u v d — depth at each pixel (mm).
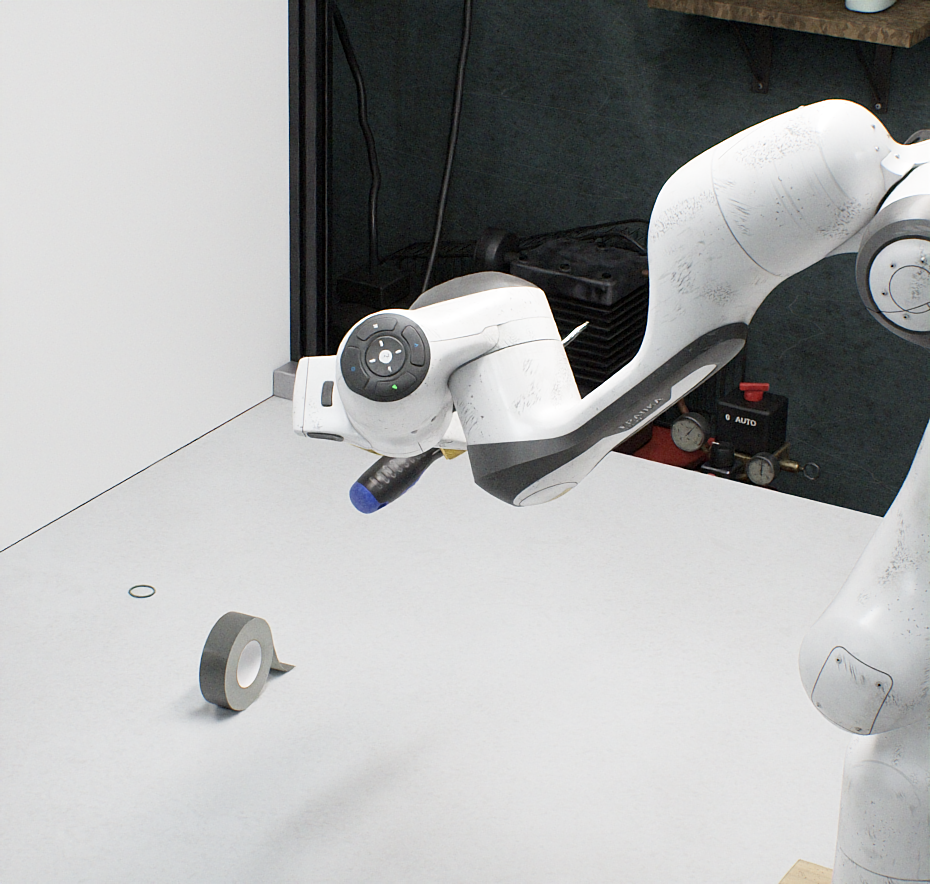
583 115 3841
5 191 2711
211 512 2944
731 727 2519
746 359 3840
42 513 2892
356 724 2508
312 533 2899
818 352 3775
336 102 4059
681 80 3739
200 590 2764
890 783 1983
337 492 3002
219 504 2965
